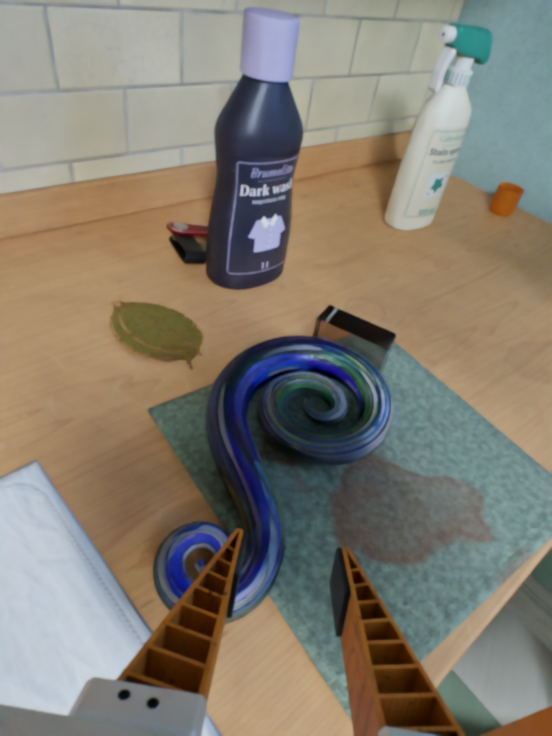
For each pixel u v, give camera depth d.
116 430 0.396
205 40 0.578
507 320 0.601
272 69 0.417
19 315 0.476
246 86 0.431
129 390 0.428
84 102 0.535
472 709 1.088
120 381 0.434
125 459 0.378
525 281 0.679
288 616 0.308
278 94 0.434
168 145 0.631
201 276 0.570
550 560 1.121
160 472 0.374
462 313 0.597
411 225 0.730
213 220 0.511
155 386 0.436
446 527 0.372
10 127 0.504
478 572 0.349
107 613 0.297
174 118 0.613
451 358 0.530
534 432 0.467
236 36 0.600
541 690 1.138
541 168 0.824
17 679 0.267
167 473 0.374
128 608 0.301
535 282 0.682
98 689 0.102
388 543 0.356
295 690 0.284
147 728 0.095
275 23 0.394
